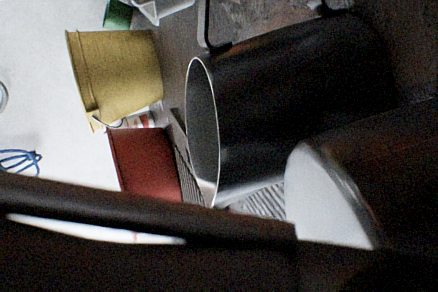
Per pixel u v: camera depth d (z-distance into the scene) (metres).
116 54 1.032
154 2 0.538
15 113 1.440
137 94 1.076
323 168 0.101
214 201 0.229
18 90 1.417
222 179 0.211
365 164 0.095
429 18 0.198
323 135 0.114
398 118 0.110
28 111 1.455
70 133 1.544
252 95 0.206
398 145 0.098
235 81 0.208
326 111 0.216
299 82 0.212
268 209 0.443
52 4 1.362
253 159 0.211
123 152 1.173
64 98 1.488
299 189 0.128
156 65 1.077
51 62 1.426
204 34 0.221
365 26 0.236
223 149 0.203
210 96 0.278
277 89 0.209
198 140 0.278
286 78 0.212
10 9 1.320
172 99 1.004
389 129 0.105
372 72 0.224
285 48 0.221
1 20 1.321
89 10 1.413
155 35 1.021
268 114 0.207
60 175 1.589
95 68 1.003
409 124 0.105
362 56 0.225
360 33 0.232
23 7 1.332
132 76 1.049
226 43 0.228
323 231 0.114
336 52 0.222
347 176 0.093
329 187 0.100
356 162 0.096
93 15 1.424
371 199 0.087
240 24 0.439
